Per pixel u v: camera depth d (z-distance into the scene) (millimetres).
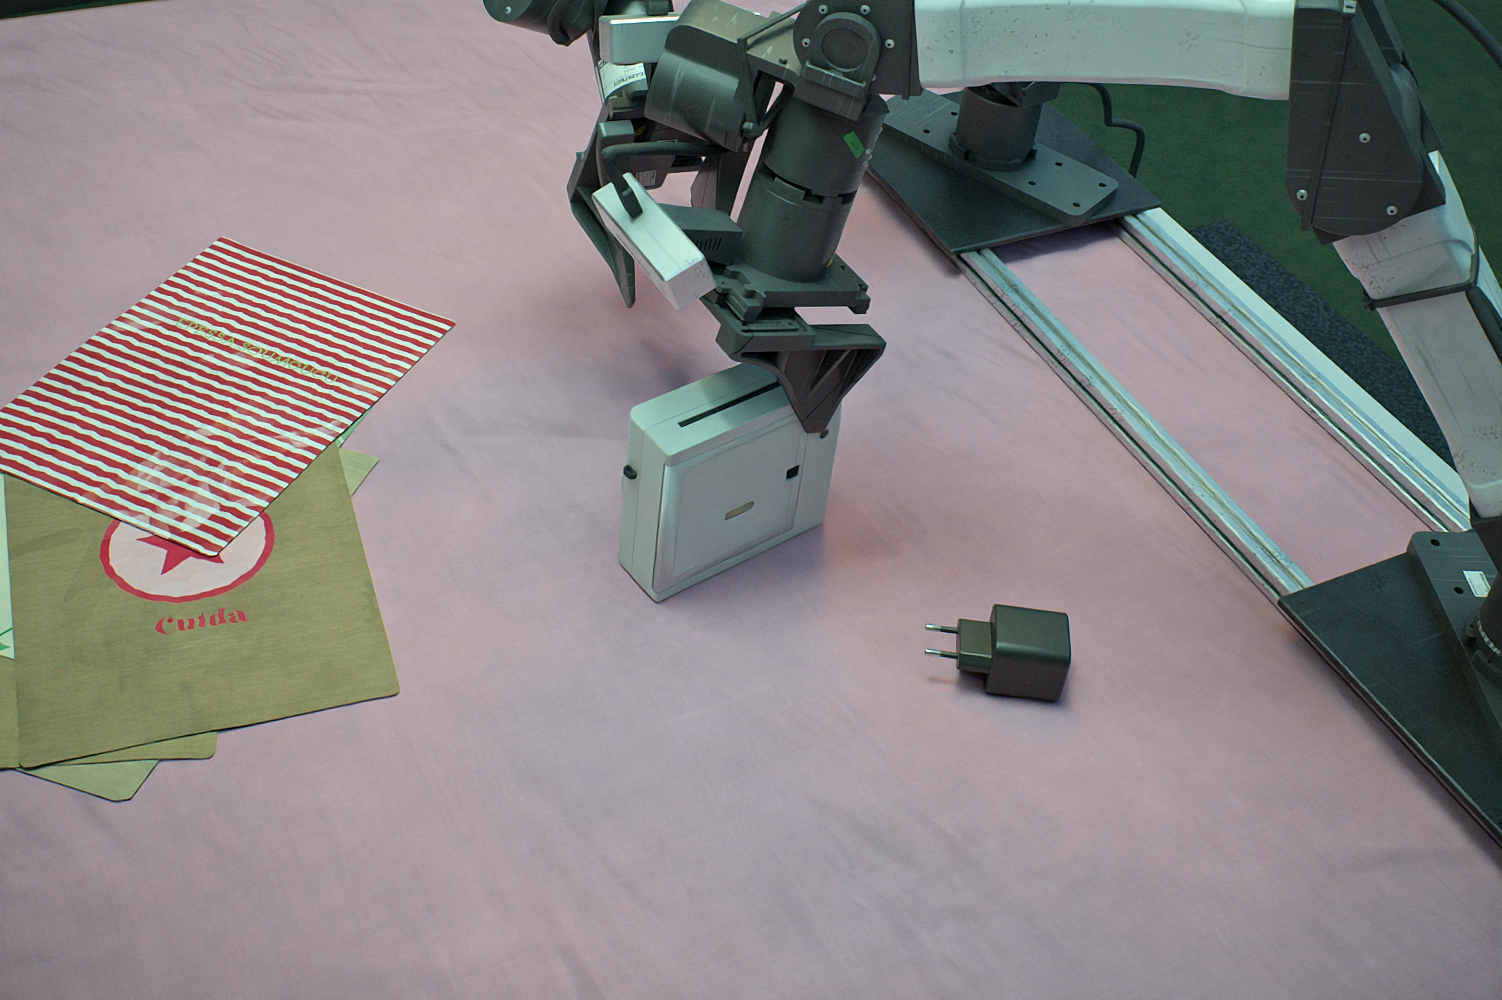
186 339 1202
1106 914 926
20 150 1356
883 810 962
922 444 1201
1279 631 1100
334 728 966
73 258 1260
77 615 1003
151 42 1498
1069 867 946
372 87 1480
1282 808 992
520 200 1375
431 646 1018
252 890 884
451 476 1129
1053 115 1513
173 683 973
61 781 921
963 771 989
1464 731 1017
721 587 1078
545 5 1067
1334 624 1073
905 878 930
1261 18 846
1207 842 969
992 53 899
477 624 1035
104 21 1516
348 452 1134
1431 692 1038
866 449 1191
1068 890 935
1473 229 926
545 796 946
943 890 927
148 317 1216
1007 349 1294
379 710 979
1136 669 1062
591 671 1016
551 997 856
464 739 970
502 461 1144
